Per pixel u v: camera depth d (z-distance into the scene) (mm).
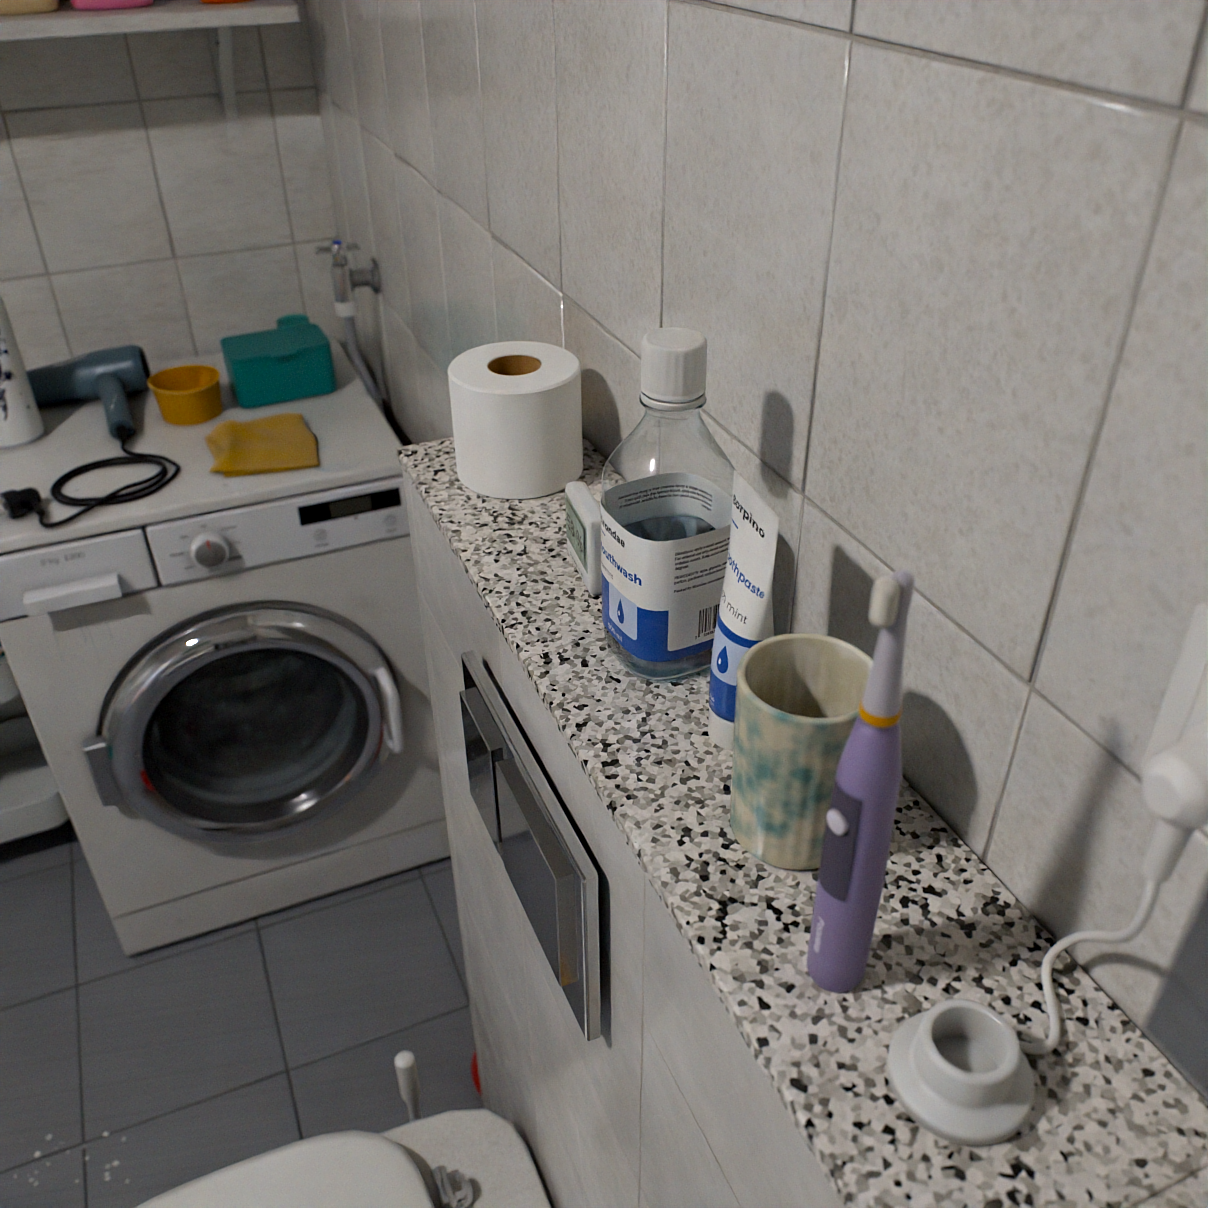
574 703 692
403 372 1713
